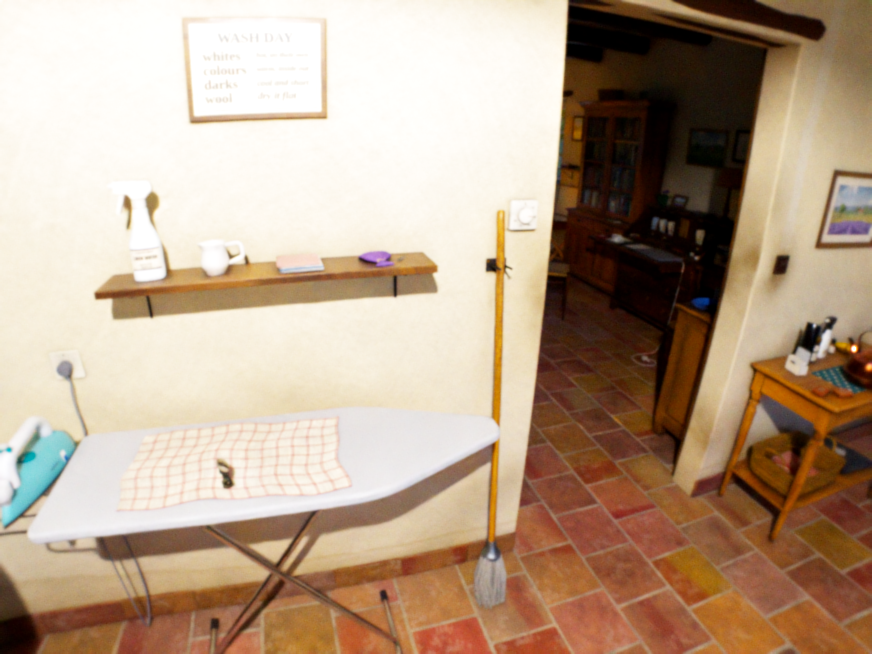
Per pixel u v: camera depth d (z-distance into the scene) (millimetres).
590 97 5446
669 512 2126
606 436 2717
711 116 3804
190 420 1314
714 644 1486
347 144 1169
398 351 1431
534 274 1470
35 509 1260
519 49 1197
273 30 1004
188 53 968
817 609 1590
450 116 1216
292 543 1288
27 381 1126
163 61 967
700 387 2131
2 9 839
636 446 2622
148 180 996
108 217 1054
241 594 1603
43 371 1131
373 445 1192
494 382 1471
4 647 1383
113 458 1072
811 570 1756
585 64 5432
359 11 1052
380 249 1299
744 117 3484
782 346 2009
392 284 1347
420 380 1491
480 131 1254
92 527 865
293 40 1026
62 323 1105
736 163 3637
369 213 1253
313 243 1238
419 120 1198
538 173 1349
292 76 1057
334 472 1087
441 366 1495
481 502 1775
